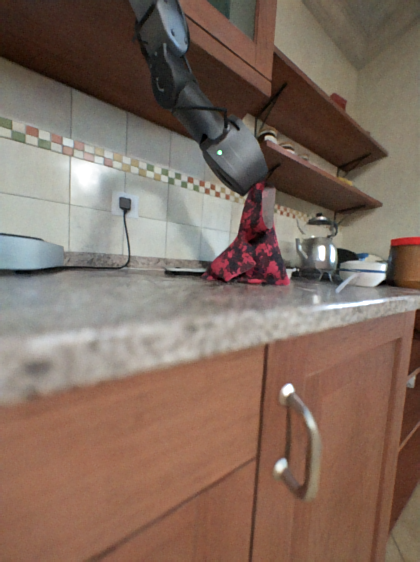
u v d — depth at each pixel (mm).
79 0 334
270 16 442
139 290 183
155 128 619
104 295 148
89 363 78
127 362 86
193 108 269
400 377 390
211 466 153
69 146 512
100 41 395
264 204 314
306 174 749
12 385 67
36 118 475
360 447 313
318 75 1027
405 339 386
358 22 1031
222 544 166
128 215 591
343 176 1235
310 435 163
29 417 92
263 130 670
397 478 655
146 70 450
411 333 404
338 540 297
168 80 293
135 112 580
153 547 132
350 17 1009
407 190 983
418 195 944
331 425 255
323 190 888
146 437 123
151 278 316
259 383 174
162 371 125
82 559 109
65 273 311
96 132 540
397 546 563
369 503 358
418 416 624
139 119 593
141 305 123
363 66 1188
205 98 304
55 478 100
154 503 130
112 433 112
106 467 112
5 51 427
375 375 321
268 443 188
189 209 702
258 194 304
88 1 335
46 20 365
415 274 467
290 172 741
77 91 513
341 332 246
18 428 90
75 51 418
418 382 825
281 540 213
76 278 251
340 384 261
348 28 1048
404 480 650
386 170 1068
